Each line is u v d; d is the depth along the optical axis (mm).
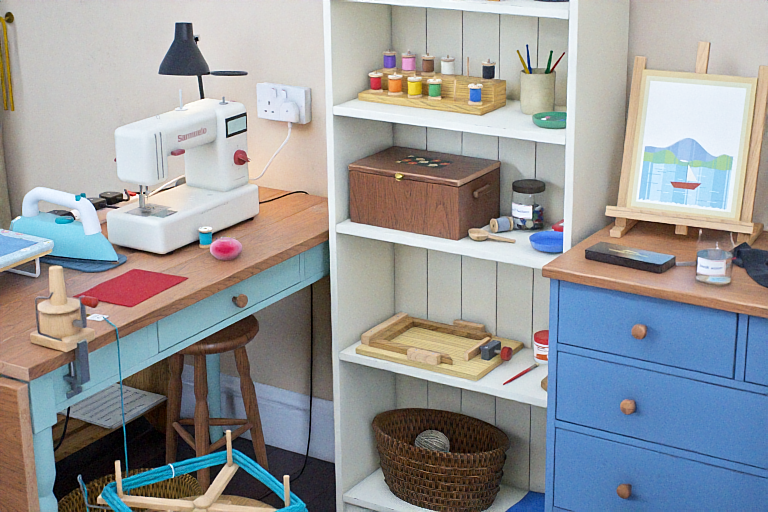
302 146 3760
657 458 2918
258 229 3480
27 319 2929
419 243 3296
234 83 3822
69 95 4154
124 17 3962
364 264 3547
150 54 3949
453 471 3474
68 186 4257
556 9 2958
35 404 2758
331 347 3893
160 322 3047
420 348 3442
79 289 3094
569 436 3015
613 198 3244
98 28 4024
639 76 3087
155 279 3140
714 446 2842
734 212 3000
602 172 3168
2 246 3133
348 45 3336
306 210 3621
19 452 2721
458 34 3387
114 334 2880
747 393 2773
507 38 3322
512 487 3653
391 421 3679
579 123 3025
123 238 3328
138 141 3234
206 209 3382
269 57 3738
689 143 3037
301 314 3917
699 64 3033
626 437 2945
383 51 3467
